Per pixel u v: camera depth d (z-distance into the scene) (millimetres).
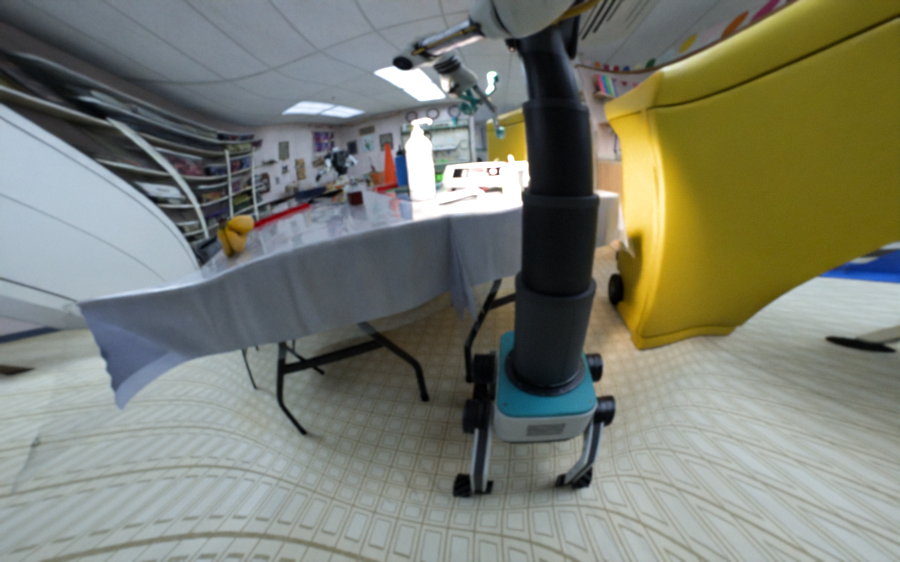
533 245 428
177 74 1682
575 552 395
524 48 293
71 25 1550
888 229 674
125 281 1567
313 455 670
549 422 461
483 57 2448
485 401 580
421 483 627
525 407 481
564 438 484
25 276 1411
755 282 774
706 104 585
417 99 4608
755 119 589
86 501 616
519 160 1948
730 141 610
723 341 881
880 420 658
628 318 1200
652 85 604
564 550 397
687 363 812
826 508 495
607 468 526
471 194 774
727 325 876
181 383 915
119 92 1651
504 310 1561
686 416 604
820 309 1099
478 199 803
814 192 645
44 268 1433
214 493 542
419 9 1200
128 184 1659
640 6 1337
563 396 491
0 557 584
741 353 817
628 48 1637
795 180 636
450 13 1257
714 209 693
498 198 798
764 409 633
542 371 496
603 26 1394
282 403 690
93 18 1466
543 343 469
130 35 1491
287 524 465
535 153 376
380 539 427
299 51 1429
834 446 586
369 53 1856
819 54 552
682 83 574
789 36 543
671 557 405
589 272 427
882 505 520
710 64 558
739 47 548
